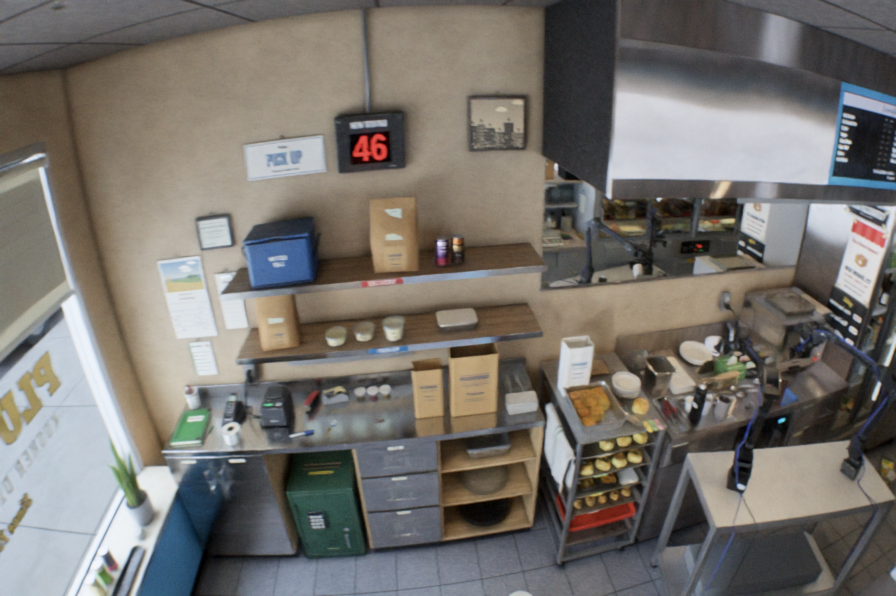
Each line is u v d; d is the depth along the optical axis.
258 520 2.321
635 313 2.679
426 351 2.562
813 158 1.565
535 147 2.207
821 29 1.356
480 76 2.039
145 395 2.409
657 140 1.452
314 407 2.421
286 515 2.410
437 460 2.328
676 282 2.641
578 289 2.553
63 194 1.728
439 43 1.955
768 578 1.961
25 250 1.445
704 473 1.961
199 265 2.165
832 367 2.438
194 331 2.297
